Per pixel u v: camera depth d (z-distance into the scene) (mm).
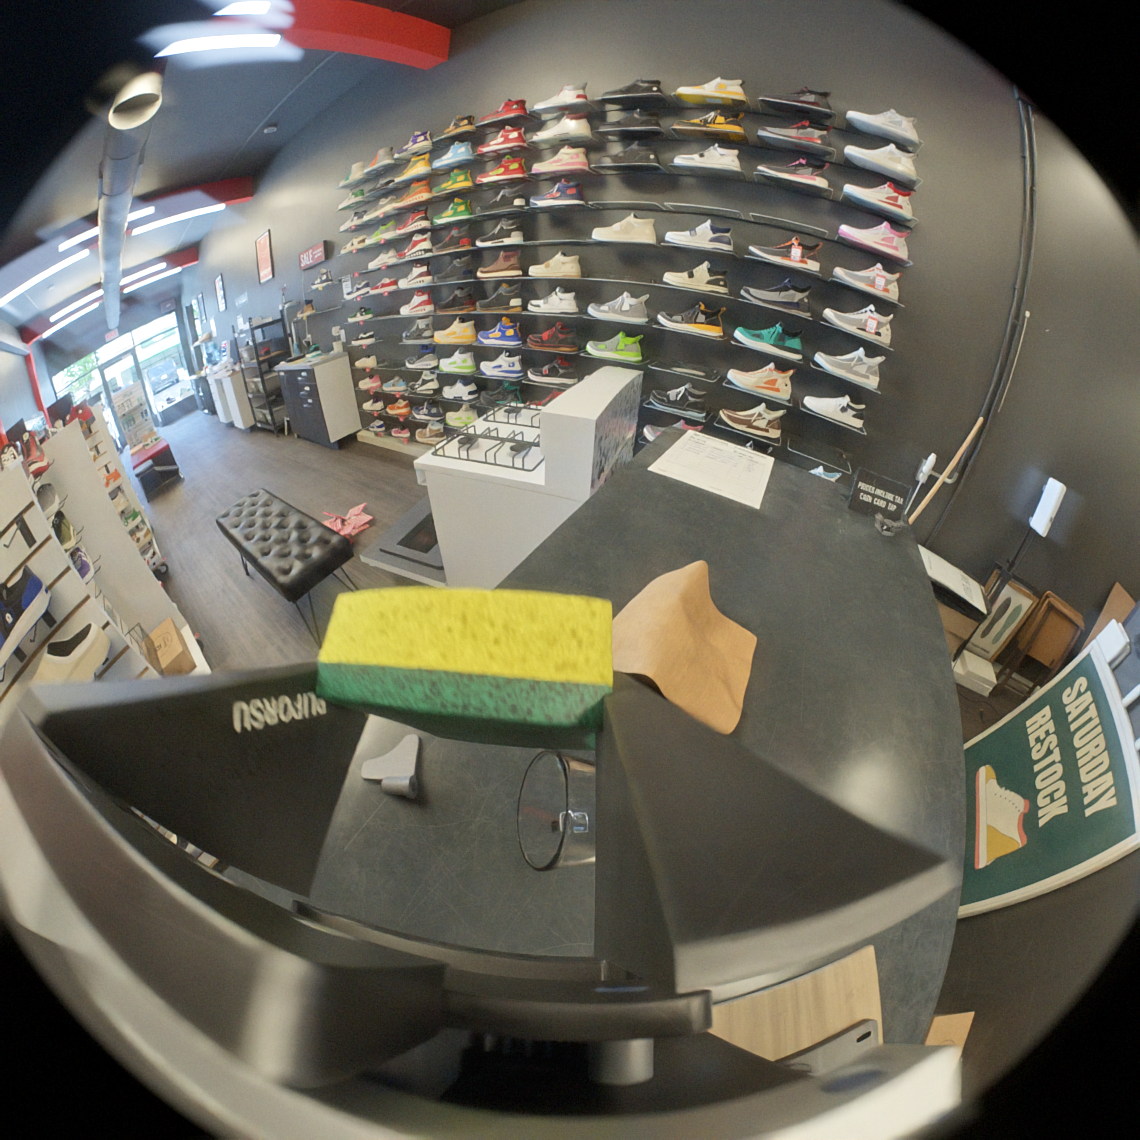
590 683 73
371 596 85
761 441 1753
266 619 1670
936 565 1355
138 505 2047
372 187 1545
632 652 333
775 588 473
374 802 261
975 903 421
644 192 1222
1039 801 415
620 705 64
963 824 209
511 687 71
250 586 1837
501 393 2213
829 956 158
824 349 1316
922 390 1138
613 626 370
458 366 2226
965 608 1260
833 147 660
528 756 306
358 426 3314
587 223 1445
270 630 1621
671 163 1063
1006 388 836
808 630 419
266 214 2117
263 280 2765
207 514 2424
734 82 570
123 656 446
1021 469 957
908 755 285
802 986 140
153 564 1686
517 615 78
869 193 675
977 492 1183
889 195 635
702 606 384
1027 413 812
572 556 502
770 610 443
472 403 2546
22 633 178
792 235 1061
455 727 90
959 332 871
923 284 856
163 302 3941
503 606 79
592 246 1523
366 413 3212
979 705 1333
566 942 194
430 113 1149
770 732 323
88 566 679
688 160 938
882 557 543
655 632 339
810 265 1033
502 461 1208
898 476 1428
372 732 309
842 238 941
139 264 2135
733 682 351
